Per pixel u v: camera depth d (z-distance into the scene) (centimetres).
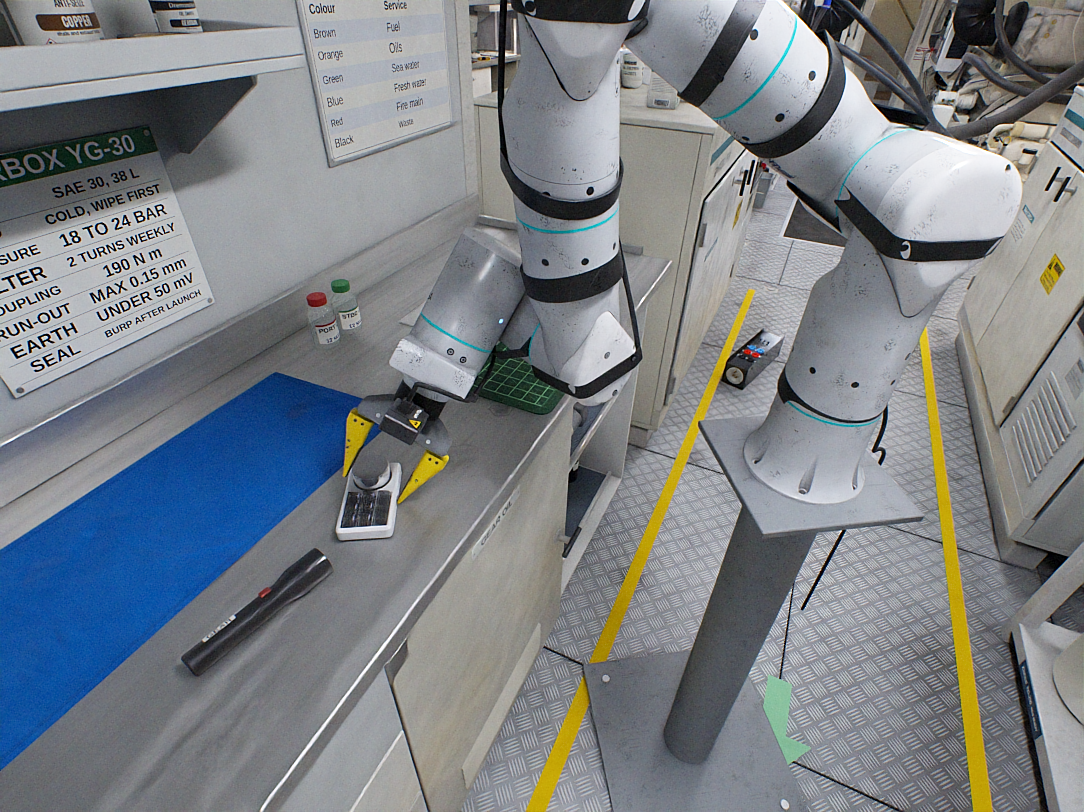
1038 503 162.1
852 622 161.4
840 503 73.1
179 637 60.0
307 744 52.1
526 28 42.3
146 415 87.5
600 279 57.0
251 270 99.2
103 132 73.3
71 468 79.3
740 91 49.9
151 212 80.8
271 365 101.0
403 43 116.4
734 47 46.8
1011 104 461.1
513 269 63.7
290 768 50.6
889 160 53.4
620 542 181.9
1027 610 150.8
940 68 521.9
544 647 153.6
